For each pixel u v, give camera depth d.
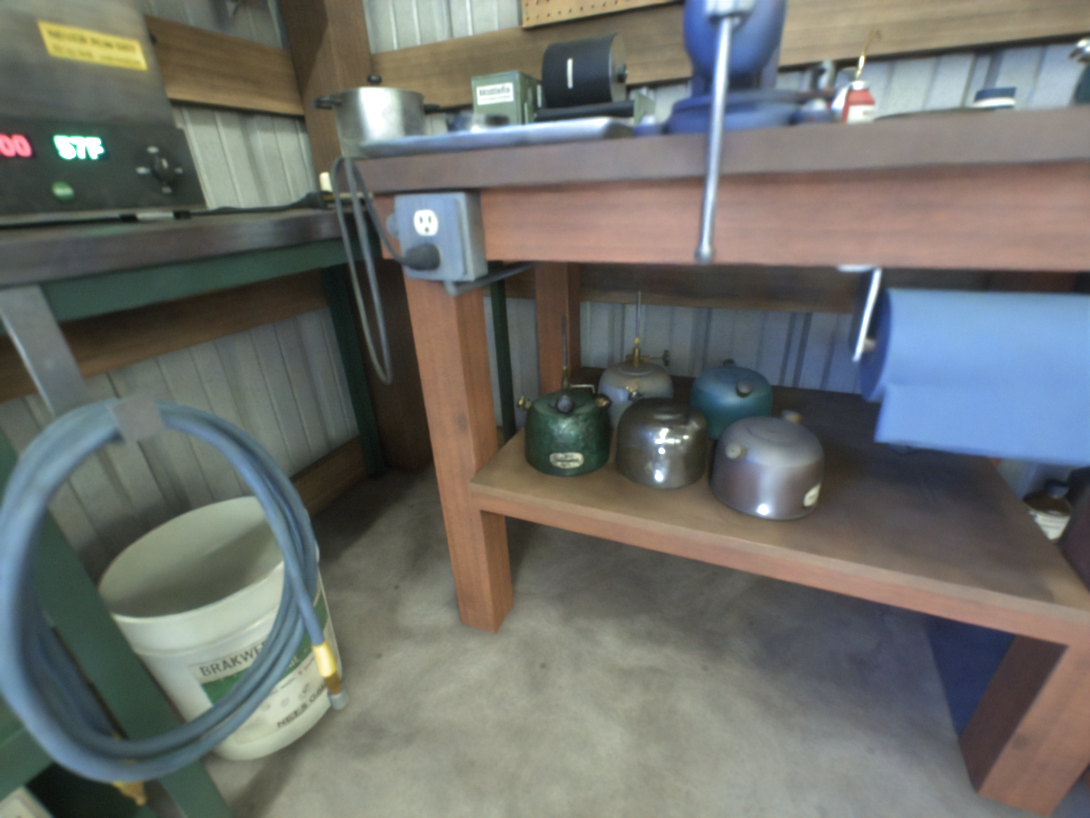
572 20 1.050
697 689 0.910
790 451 0.677
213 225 0.511
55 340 0.426
